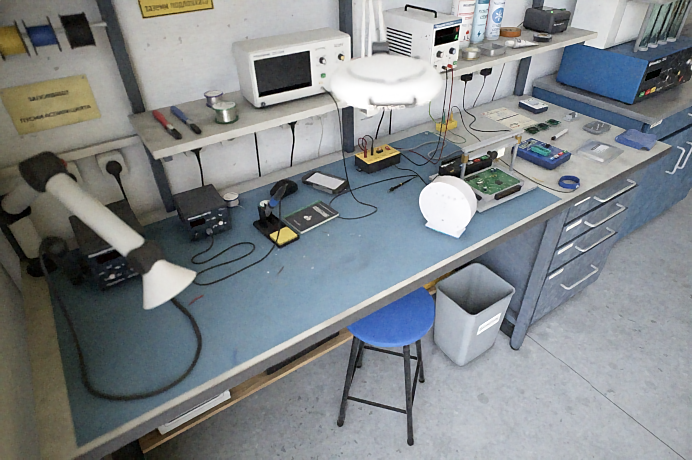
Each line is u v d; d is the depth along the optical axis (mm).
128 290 1157
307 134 1666
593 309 2206
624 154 1691
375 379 1915
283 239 1290
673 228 2713
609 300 2252
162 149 1055
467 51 1547
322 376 1932
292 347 1011
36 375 957
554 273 1813
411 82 710
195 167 1480
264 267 1217
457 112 2045
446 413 1783
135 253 873
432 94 722
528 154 1645
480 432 1718
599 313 2184
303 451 1674
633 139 1740
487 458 1639
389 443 1691
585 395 1834
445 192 1237
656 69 1901
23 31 1059
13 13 1033
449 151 1736
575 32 1824
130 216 1190
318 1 1431
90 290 1160
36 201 1261
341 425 1745
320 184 1527
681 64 2014
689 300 2240
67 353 1000
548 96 2228
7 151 1162
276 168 1664
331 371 1952
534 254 1769
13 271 1321
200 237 1310
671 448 1654
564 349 2019
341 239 1308
